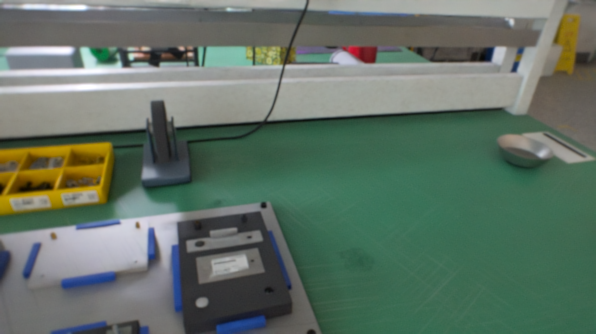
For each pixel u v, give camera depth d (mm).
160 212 578
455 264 536
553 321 465
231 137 787
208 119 785
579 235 613
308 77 903
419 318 454
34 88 670
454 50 4003
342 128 877
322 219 596
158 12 758
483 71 1053
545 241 594
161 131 603
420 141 853
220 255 469
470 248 566
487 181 732
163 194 616
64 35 626
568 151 872
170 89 730
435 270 523
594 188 743
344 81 837
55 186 565
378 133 870
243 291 427
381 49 1508
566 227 629
